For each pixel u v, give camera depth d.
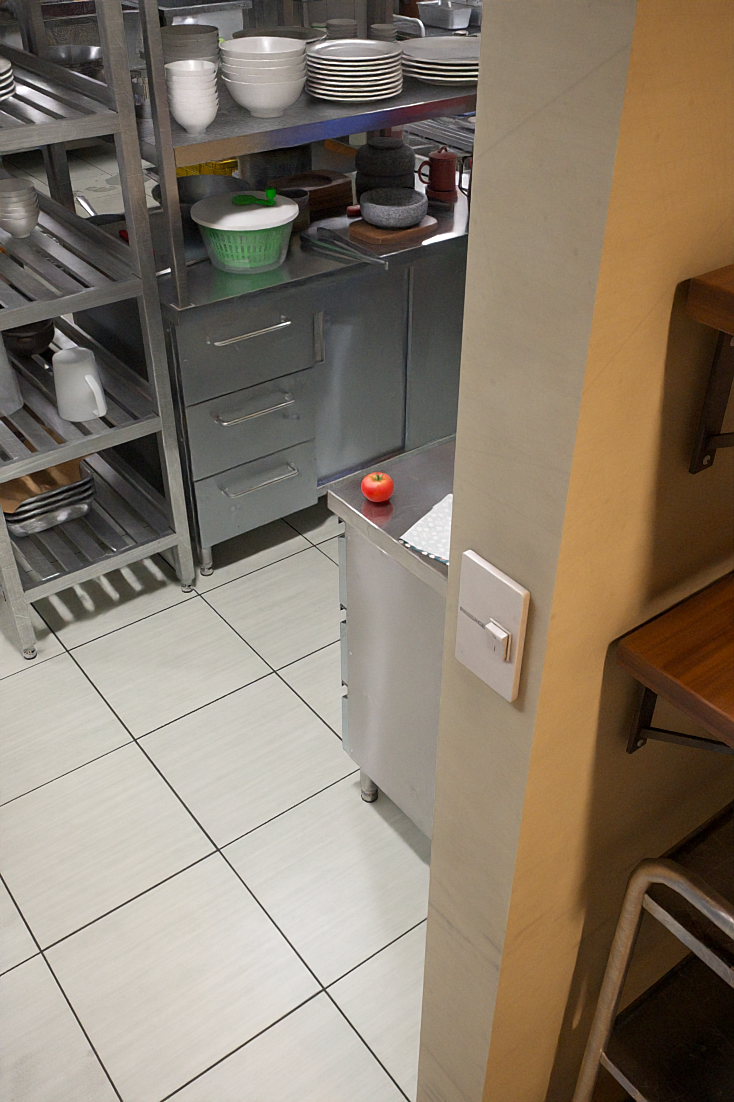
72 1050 1.817
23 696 2.544
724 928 0.958
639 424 0.732
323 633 2.743
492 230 0.684
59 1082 1.771
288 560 3.010
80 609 2.822
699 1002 1.318
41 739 2.426
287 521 3.176
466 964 1.147
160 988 1.913
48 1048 1.820
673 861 1.014
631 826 1.115
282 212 2.522
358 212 2.957
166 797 2.284
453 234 2.831
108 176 6.175
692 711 0.812
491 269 0.699
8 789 2.301
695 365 0.740
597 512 0.755
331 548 3.060
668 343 0.705
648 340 0.689
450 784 1.021
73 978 1.929
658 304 0.676
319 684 2.582
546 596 0.782
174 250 2.311
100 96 2.204
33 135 2.021
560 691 0.858
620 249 0.624
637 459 0.754
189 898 2.072
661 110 0.586
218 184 2.935
